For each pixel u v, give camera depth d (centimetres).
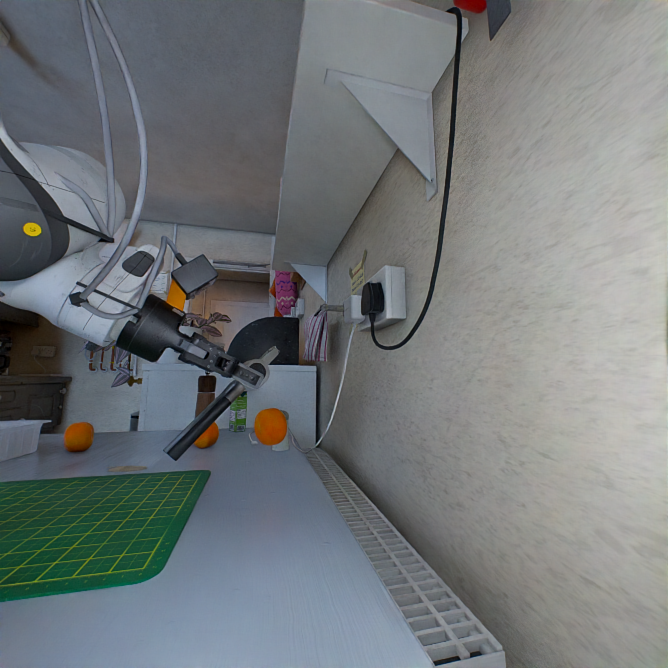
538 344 25.1
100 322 32.6
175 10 125.5
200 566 26.1
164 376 100.3
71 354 263.9
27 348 257.3
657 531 17.3
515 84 28.4
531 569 24.9
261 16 127.5
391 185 55.6
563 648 22.2
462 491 33.5
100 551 27.8
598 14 21.4
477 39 33.9
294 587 23.5
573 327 22.3
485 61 32.5
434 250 40.8
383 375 55.9
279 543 29.8
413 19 34.1
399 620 20.4
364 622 20.2
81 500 39.3
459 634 25.3
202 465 56.2
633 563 18.3
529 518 25.3
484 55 32.7
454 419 35.4
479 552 30.7
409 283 47.4
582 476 21.3
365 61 38.6
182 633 19.3
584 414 21.3
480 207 32.4
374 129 49.2
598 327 20.7
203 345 34.6
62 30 132.9
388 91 42.3
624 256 19.3
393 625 20.0
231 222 296.7
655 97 18.1
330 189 64.8
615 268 19.8
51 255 24.0
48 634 19.2
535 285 25.6
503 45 30.1
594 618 20.2
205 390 81.1
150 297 36.4
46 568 25.3
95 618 20.5
